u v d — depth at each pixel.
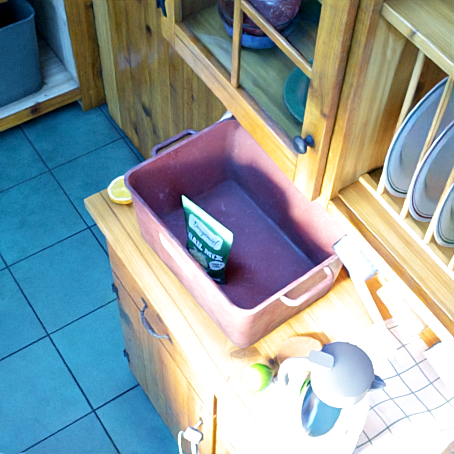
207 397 1.689
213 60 1.352
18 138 3.038
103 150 3.029
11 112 2.945
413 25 0.927
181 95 2.396
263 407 1.515
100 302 2.650
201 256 1.611
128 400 2.459
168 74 2.408
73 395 2.458
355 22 0.980
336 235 1.579
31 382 2.474
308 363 1.268
